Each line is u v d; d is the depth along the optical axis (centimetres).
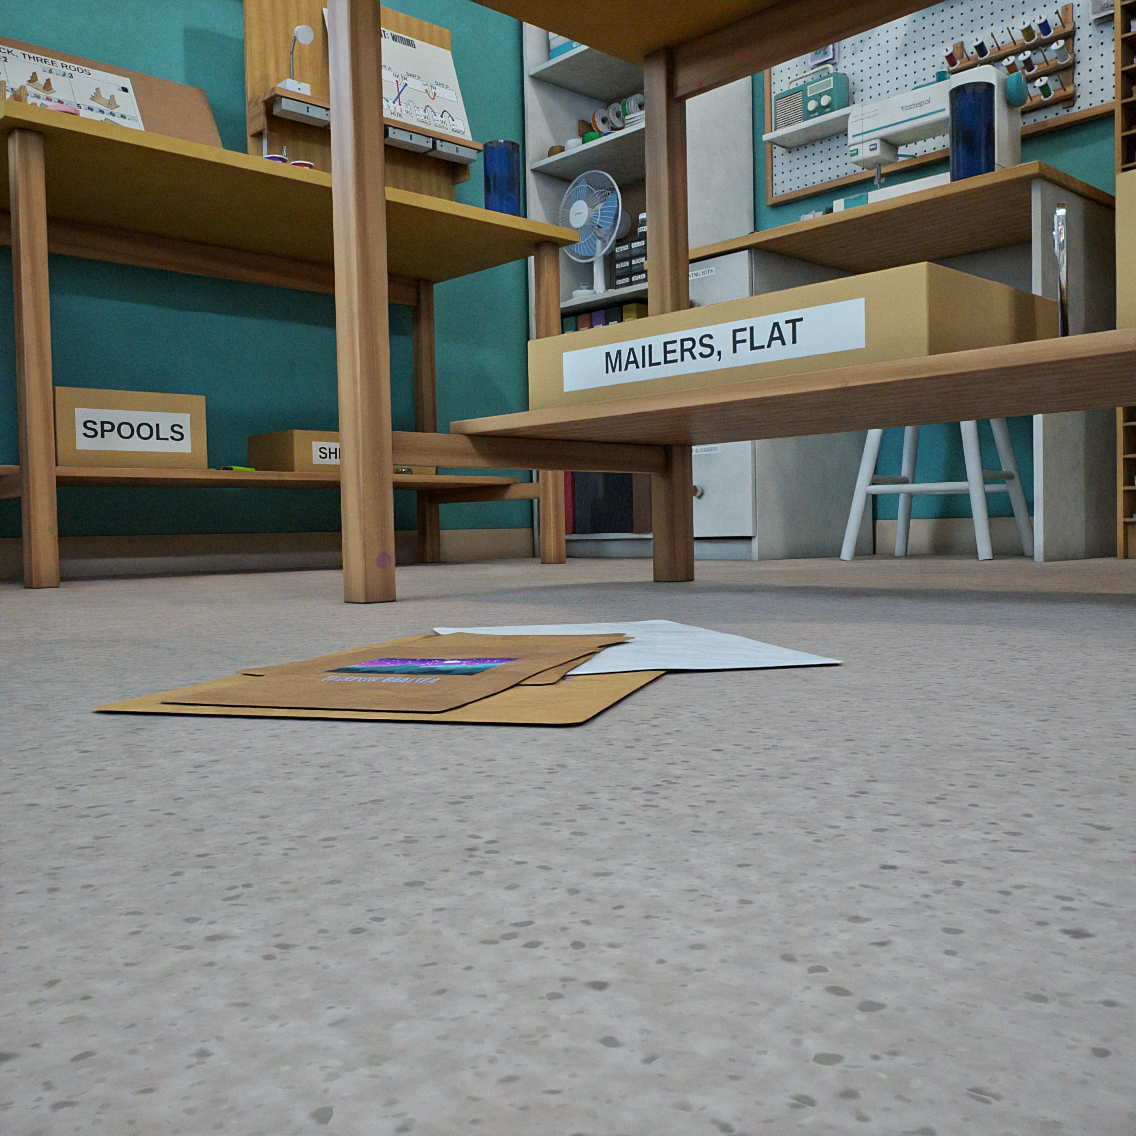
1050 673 57.9
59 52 248.6
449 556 327.0
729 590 141.2
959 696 50.8
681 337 119.3
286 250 274.7
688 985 19.3
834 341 106.2
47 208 236.0
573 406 125.9
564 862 26.6
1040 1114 14.9
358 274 128.2
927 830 28.7
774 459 269.3
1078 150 260.2
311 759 39.6
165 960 21.0
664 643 74.2
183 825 30.8
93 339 258.4
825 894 23.9
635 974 19.8
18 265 190.9
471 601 129.8
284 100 255.8
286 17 269.4
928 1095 15.4
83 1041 17.6
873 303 103.1
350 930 22.3
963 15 276.4
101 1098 15.8
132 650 80.4
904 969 19.8
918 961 20.1
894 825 29.3
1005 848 27.0
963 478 283.5
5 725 48.4
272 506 289.6
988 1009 18.1
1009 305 110.5
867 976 19.5
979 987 19.0
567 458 152.3
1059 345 86.7
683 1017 18.0
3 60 237.7
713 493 271.9
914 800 31.9
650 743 41.2
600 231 343.5
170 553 270.1
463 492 299.5
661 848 27.6
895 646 72.3
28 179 190.7
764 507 266.8
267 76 266.2
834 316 106.1
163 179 218.6
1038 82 257.9
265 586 181.8
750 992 19.0
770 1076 16.0
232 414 281.9
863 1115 14.9
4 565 244.7
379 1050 17.1
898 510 273.7
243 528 284.2
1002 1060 16.4
